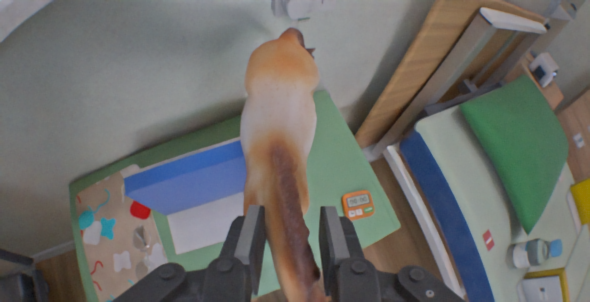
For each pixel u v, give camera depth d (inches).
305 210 5.70
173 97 17.73
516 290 15.66
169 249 17.67
